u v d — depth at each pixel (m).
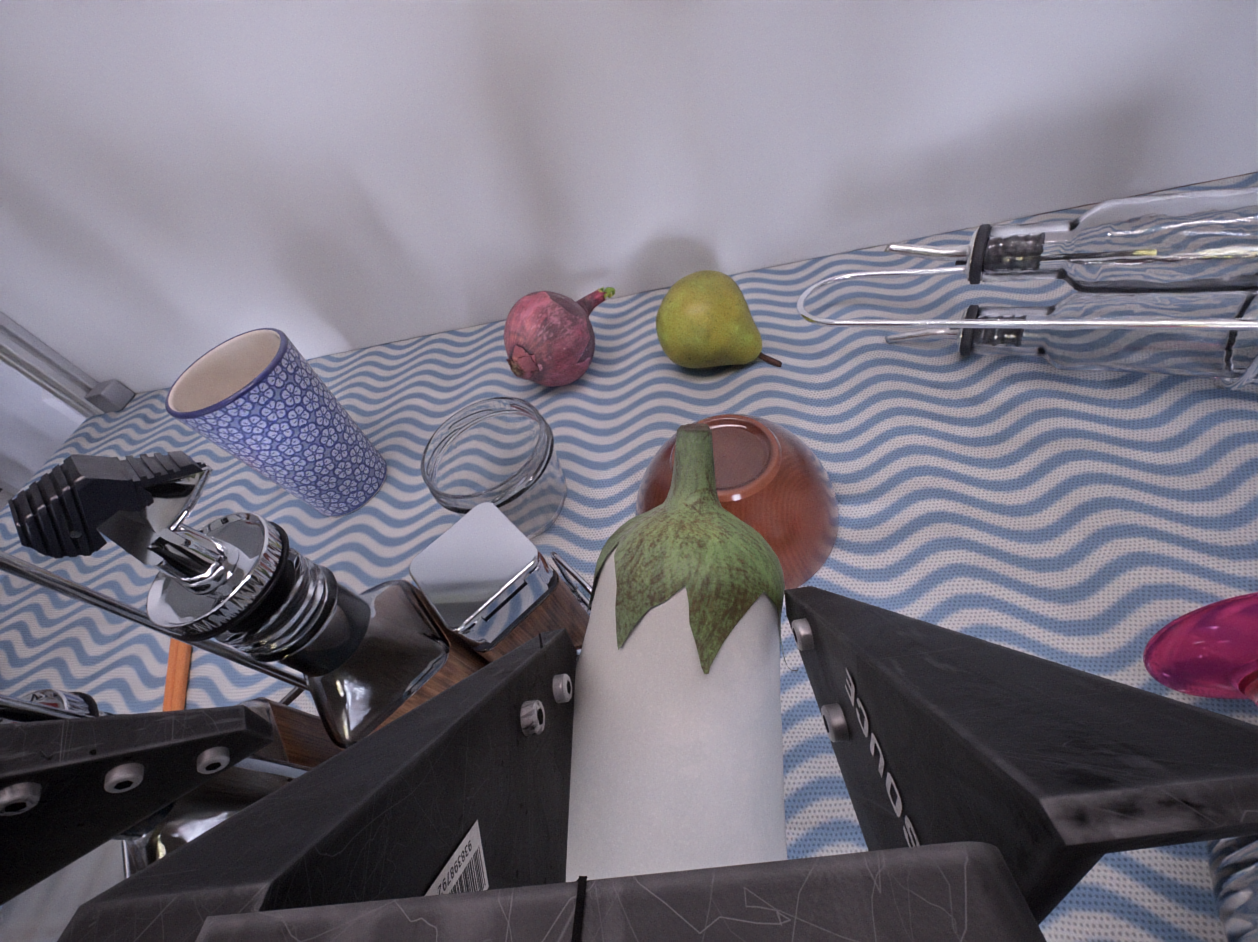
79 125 0.391
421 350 0.519
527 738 0.095
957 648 0.063
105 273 0.496
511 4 0.322
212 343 0.559
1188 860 0.179
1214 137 0.356
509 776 0.085
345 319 0.524
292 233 0.452
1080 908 0.179
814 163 0.384
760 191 0.403
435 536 0.362
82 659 0.378
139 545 0.121
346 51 0.346
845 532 0.285
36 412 0.781
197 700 0.329
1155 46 0.319
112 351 0.577
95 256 0.481
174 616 0.133
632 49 0.337
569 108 0.365
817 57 0.334
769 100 0.355
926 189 0.394
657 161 0.390
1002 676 0.052
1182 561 0.235
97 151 0.406
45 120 0.390
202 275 0.491
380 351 0.539
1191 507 0.247
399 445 0.435
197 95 0.371
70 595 0.141
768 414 0.351
